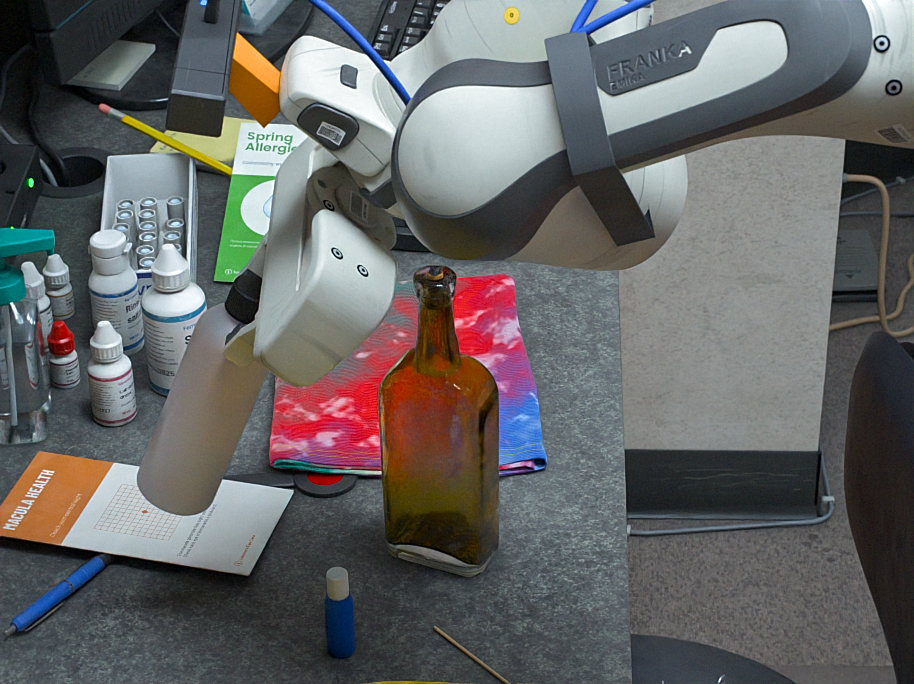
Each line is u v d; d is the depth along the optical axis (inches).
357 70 49.94
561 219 44.63
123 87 81.88
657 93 42.15
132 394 65.25
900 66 40.96
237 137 78.28
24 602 59.06
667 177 47.09
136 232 73.79
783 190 101.74
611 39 42.90
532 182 43.32
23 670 56.89
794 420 108.78
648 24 47.84
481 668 56.68
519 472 63.14
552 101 43.14
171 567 60.14
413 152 44.29
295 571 59.92
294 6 87.18
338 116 48.79
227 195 76.26
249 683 56.36
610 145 42.59
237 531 60.85
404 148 44.52
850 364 122.66
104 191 73.05
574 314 69.89
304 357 49.44
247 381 53.75
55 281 69.29
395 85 46.97
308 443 63.71
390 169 49.26
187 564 59.60
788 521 111.09
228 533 60.77
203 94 47.19
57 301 69.65
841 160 100.77
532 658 56.95
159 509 61.65
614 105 42.53
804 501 111.28
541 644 57.38
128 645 57.60
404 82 48.99
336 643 56.75
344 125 48.94
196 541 60.46
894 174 138.82
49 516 61.34
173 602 58.96
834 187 101.55
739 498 111.34
